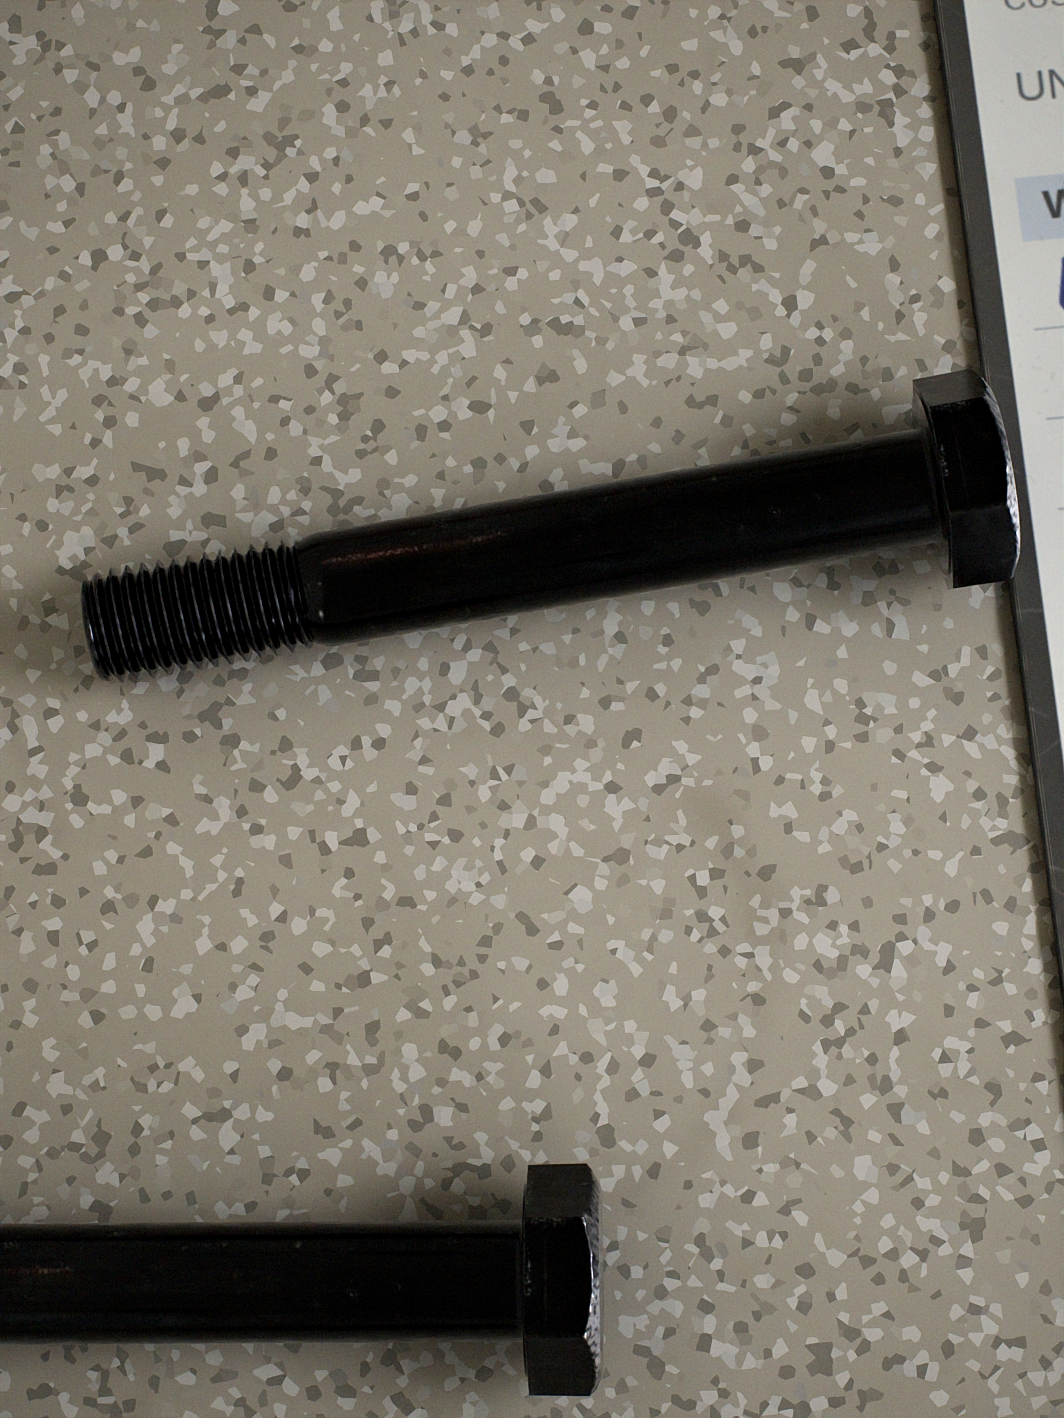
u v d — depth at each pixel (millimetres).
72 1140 556
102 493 575
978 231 582
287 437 577
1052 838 563
